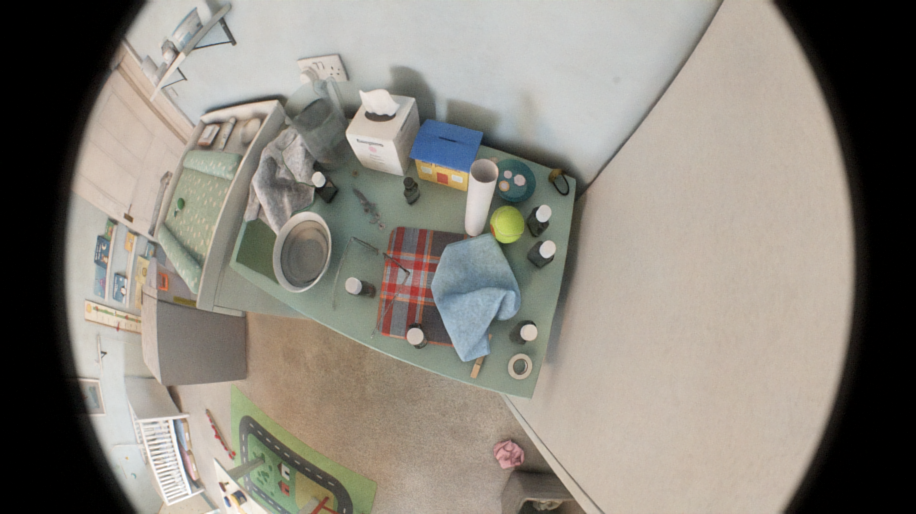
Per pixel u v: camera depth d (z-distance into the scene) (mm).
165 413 644
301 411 1199
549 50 309
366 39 363
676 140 224
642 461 157
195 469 802
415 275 508
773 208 61
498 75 400
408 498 1108
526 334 409
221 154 523
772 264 64
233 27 220
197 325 796
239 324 1214
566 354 463
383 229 529
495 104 475
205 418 1069
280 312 862
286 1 221
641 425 189
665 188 253
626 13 173
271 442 1120
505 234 473
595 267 445
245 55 345
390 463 1161
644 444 168
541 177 560
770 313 61
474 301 471
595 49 266
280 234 459
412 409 1237
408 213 536
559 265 519
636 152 344
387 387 1258
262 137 535
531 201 547
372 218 531
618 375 273
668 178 247
